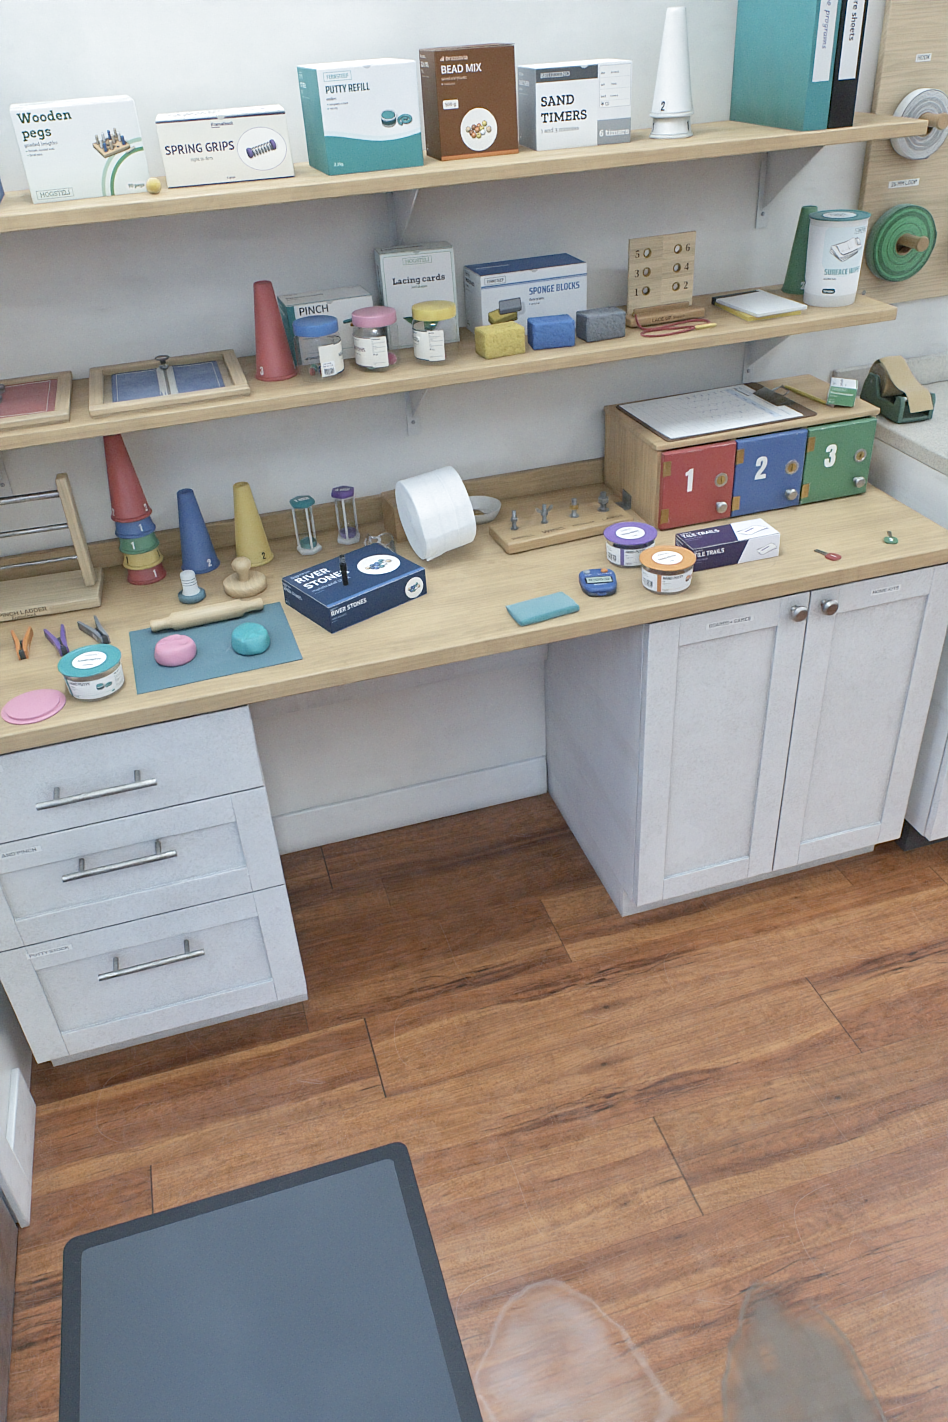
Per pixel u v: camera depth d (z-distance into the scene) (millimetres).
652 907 2289
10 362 1800
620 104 1698
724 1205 1729
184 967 1912
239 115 1550
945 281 2204
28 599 1873
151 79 1648
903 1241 1663
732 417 2009
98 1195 1807
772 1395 1493
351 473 2076
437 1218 1738
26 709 1599
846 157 2027
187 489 1924
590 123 1703
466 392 2057
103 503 1969
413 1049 2021
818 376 2260
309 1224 1737
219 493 2022
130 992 1907
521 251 1946
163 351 1860
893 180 2056
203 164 1573
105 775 1650
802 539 1946
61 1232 1755
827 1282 1618
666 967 2154
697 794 2055
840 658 1975
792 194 2035
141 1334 1606
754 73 1813
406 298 1840
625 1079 1939
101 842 1713
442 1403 1504
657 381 2159
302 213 1808
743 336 1866
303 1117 1911
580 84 1670
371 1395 1518
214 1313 1626
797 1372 1515
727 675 1917
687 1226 1703
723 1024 2029
